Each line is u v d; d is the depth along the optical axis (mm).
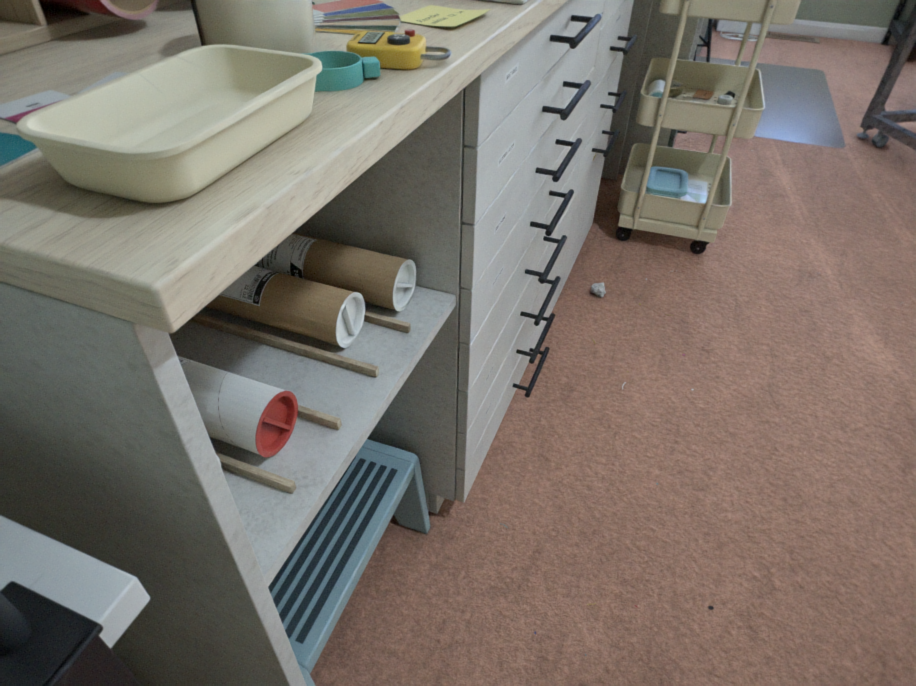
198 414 351
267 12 475
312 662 808
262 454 594
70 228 298
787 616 1069
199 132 302
